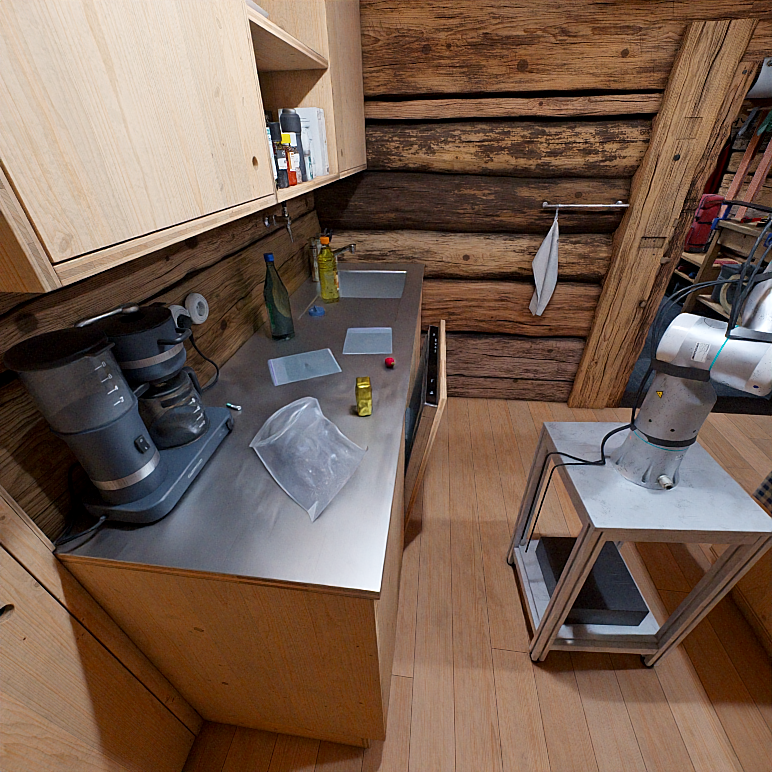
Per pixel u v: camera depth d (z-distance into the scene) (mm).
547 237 1890
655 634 1193
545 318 2203
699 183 1725
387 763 1074
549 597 1306
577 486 951
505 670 1255
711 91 1522
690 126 1595
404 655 1299
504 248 2039
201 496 755
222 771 1069
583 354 2271
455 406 2500
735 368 723
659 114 1610
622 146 1710
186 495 758
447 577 1526
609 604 1187
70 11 364
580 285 2109
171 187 514
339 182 1981
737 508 883
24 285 354
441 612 1414
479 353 2379
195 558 642
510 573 1533
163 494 703
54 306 664
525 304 2171
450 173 1921
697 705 1165
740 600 1390
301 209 1825
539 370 2386
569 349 2282
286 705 973
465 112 1712
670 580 1493
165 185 503
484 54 1590
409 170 1927
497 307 2202
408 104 1720
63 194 367
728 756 1069
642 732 1116
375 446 866
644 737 1107
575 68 1578
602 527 851
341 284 2109
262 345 1317
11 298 595
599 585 1237
